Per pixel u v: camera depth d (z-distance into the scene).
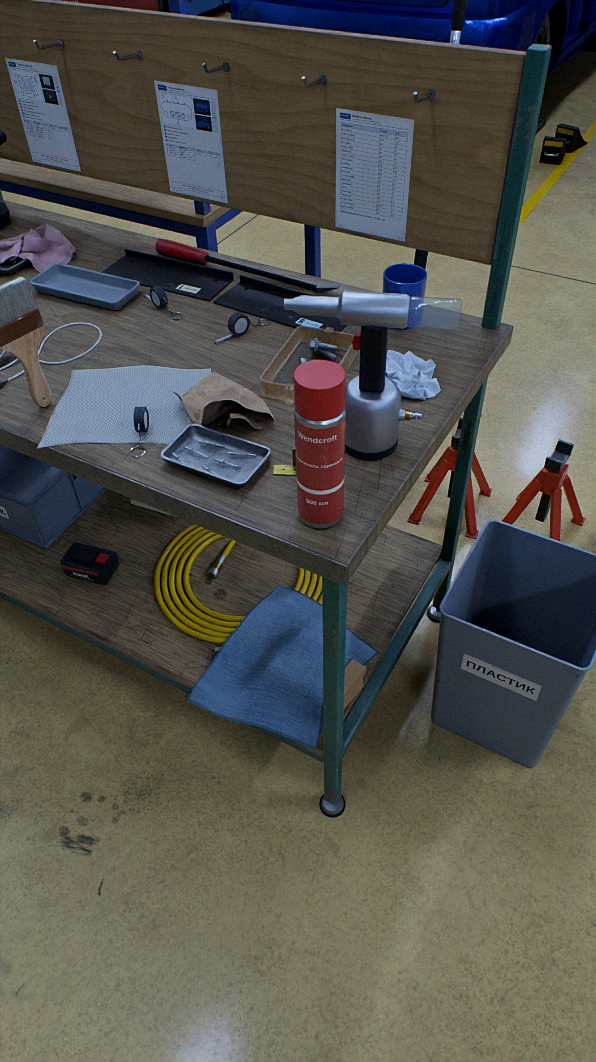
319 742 1.521
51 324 1.483
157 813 1.690
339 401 0.920
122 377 1.346
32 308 1.182
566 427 2.609
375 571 1.836
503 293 1.374
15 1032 1.404
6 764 1.783
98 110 1.561
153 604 1.783
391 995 1.429
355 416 1.117
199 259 1.625
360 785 1.722
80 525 1.976
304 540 1.054
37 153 1.723
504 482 2.422
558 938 1.489
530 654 1.445
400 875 1.581
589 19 4.934
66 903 1.561
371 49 1.215
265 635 1.690
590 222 3.729
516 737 1.673
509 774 1.731
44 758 1.791
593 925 1.504
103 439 1.222
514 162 1.211
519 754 1.716
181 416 1.261
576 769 1.735
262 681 1.570
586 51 5.829
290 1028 1.396
